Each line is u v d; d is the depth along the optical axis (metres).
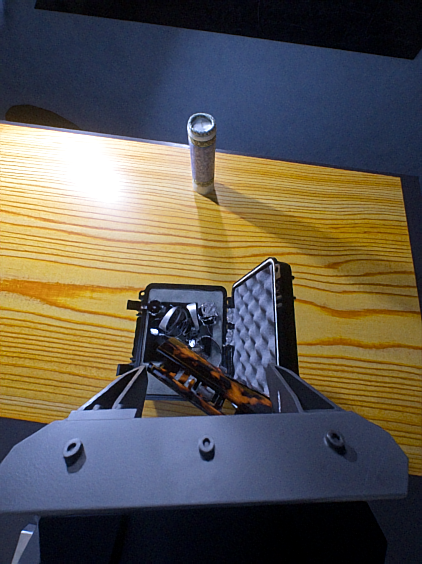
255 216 0.550
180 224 0.536
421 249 0.541
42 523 0.065
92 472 0.052
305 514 0.067
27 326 0.452
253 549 0.052
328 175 0.597
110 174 0.572
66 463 0.054
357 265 0.521
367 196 0.581
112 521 0.065
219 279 0.498
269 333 0.263
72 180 0.562
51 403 0.413
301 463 0.054
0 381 0.421
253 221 0.546
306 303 0.488
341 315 0.483
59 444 0.058
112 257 0.504
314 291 0.497
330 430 0.059
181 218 0.541
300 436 0.060
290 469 0.052
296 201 0.568
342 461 0.054
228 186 0.574
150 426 0.062
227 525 0.054
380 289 0.505
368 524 0.065
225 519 0.055
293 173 0.595
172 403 0.420
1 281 0.478
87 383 0.425
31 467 0.053
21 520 0.362
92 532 0.063
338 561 0.058
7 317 0.456
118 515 0.066
